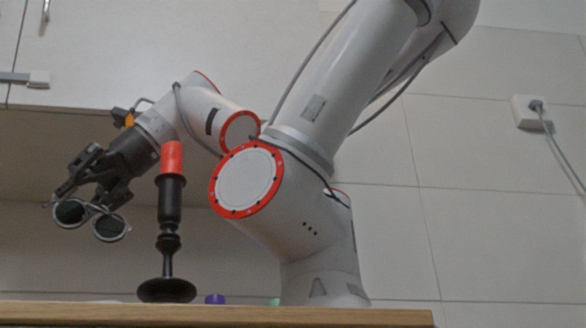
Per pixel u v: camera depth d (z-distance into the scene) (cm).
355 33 108.0
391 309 98.7
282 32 164.8
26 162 154.9
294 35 164.9
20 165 155.6
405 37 110.7
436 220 182.7
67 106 142.7
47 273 156.9
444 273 174.3
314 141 104.0
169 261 107.2
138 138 124.7
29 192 163.3
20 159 154.0
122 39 155.2
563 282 178.7
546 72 221.4
